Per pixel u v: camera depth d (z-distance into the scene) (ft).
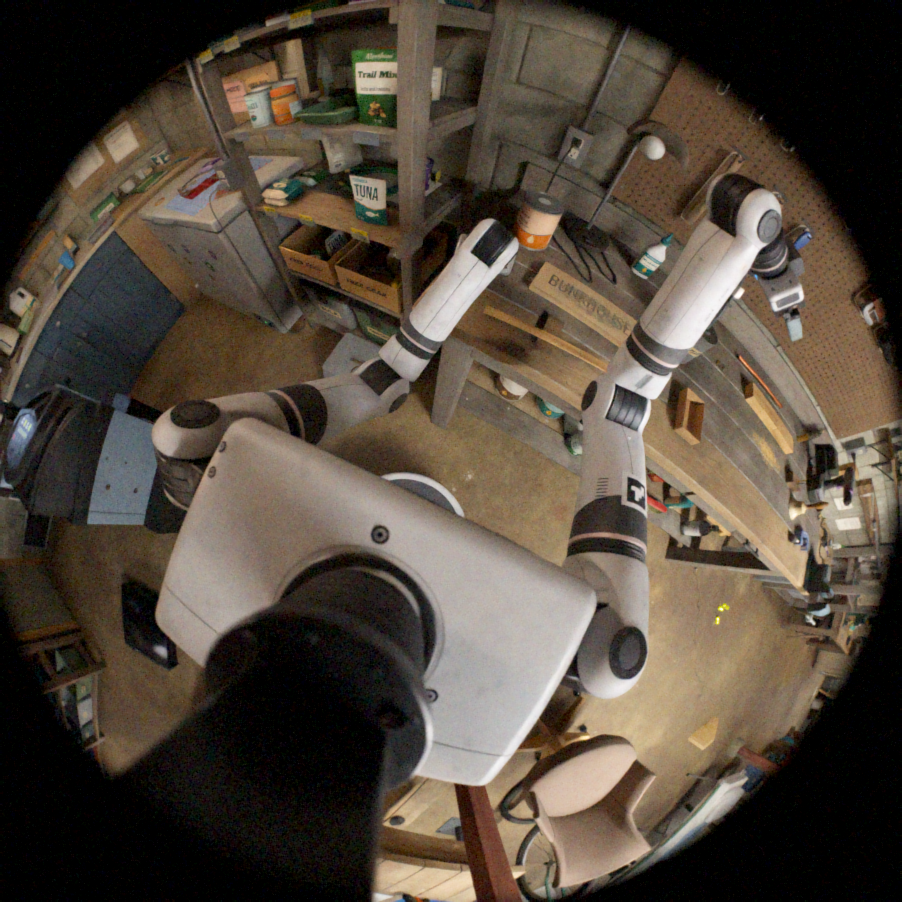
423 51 0.614
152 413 3.236
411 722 0.206
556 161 1.870
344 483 0.508
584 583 0.527
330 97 1.338
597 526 0.865
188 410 0.667
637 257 2.221
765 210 0.298
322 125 1.227
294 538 0.476
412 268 2.424
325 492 0.500
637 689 3.928
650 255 1.874
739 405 1.962
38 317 1.547
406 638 0.326
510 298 1.898
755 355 2.128
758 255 0.450
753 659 4.080
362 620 0.288
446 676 0.443
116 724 2.369
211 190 2.291
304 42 0.835
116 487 2.007
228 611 0.431
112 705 2.549
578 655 0.621
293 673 0.206
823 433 1.858
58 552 3.228
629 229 2.060
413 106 0.960
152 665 3.204
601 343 1.890
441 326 1.388
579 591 0.505
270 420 0.881
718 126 0.627
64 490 1.321
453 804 3.156
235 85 1.319
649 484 4.210
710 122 0.646
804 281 1.057
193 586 0.434
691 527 3.816
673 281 0.704
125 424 2.044
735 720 3.589
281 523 0.480
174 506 2.737
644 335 0.894
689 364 1.968
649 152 0.969
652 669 4.035
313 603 0.291
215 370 4.622
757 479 1.814
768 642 4.201
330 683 0.208
